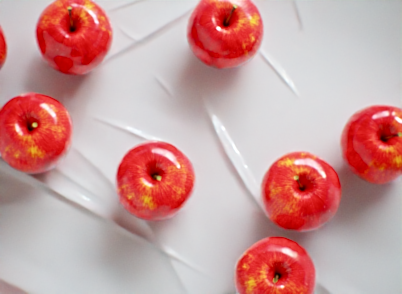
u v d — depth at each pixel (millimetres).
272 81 1008
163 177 914
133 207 917
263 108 1001
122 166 921
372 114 933
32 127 921
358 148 928
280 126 996
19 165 928
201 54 962
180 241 965
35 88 1001
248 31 951
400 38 1012
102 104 998
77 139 988
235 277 908
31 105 925
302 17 1023
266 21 1023
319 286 957
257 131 995
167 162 915
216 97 1003
